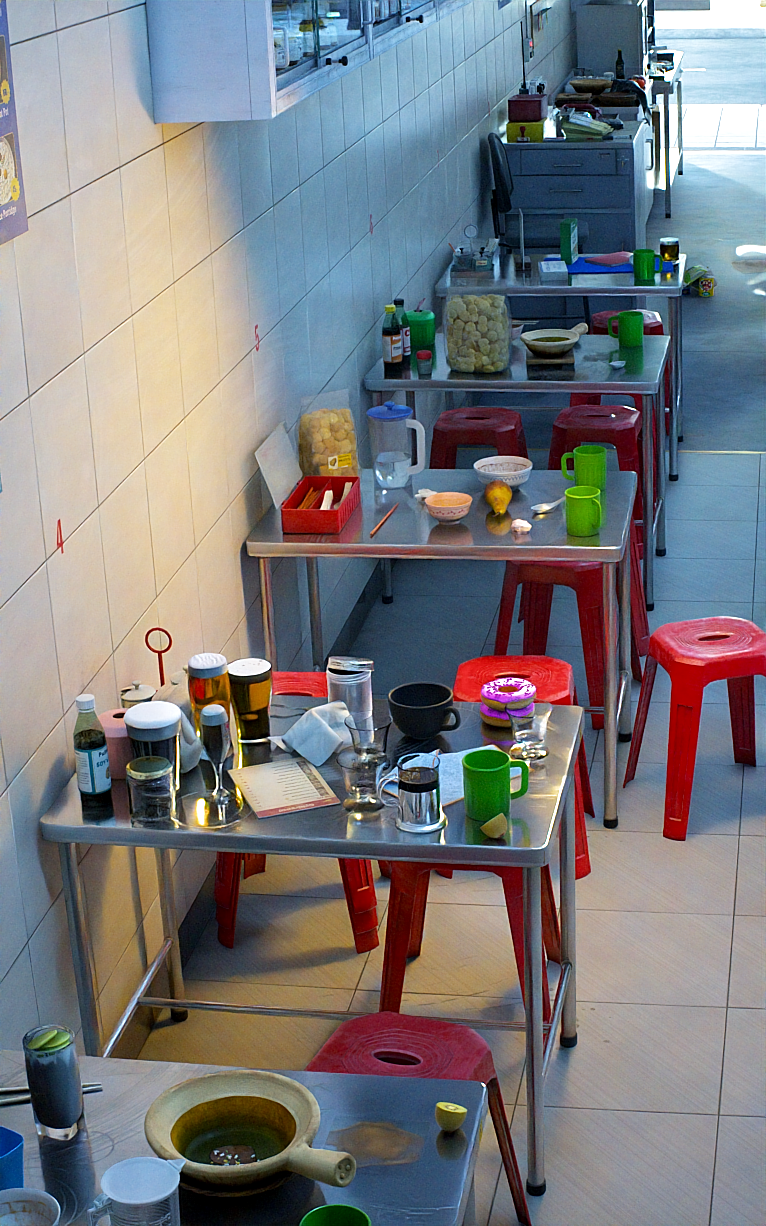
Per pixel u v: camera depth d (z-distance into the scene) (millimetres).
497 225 9036
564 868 4074
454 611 6576
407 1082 2833
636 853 5005
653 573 6809
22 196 3493
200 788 3740
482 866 4132
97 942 4010
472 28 8489
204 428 4681
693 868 4917
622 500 5155
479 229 8779
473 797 3554
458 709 4012
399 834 3535
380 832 3545
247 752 3875
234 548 4966
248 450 5072
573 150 9163
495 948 4620
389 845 3512
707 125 16445
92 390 3911
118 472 4081
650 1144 3891
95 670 3972
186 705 3832
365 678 3956
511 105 9253
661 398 6758
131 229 4111
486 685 3938
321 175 5781
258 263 5117
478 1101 2780
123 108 4031
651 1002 4371
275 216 5273
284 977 4548
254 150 5045
